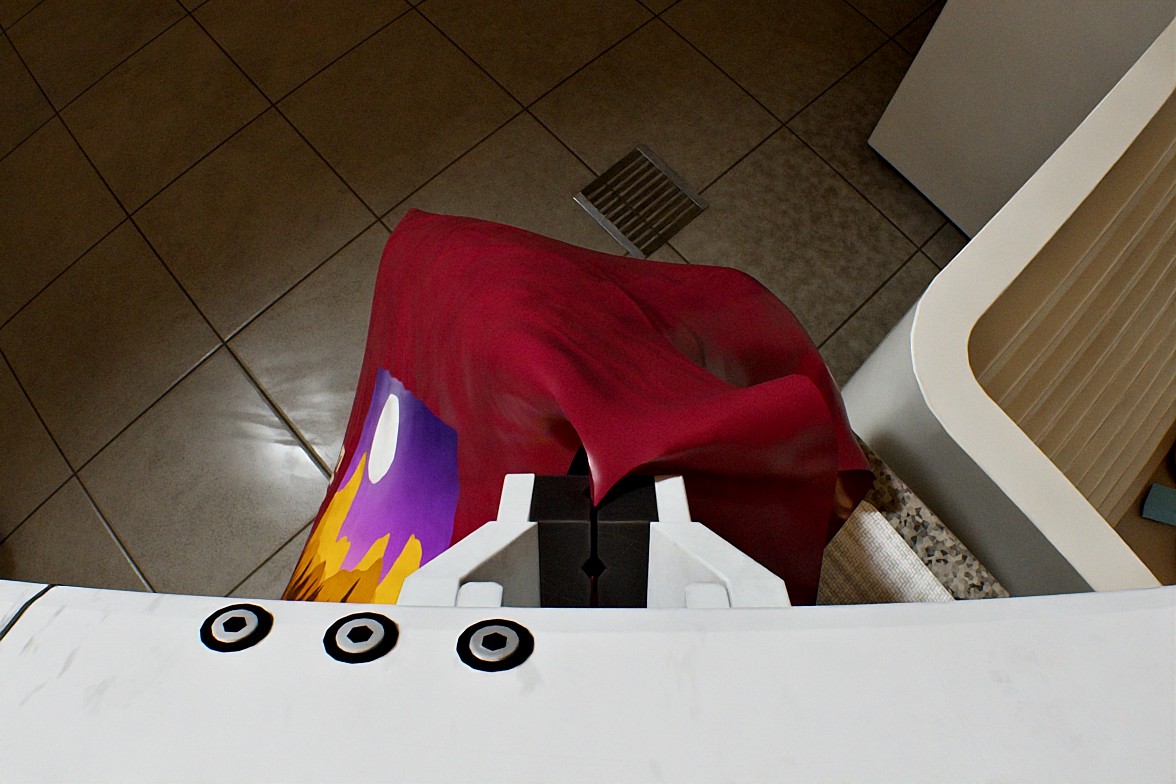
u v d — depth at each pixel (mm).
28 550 1115
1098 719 77
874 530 281
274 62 1362
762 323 262
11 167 1296
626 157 1319
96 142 1311
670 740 78
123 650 86
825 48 1401
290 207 1282
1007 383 370
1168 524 559
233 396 1192
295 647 89
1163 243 437
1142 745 73
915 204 1317
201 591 1111
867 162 1336
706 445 142
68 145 1309
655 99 1356
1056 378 406
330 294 1242
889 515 284
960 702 81
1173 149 406
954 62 1040
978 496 318
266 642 89
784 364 259
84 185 1287
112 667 84
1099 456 485
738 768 75
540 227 1282
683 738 78
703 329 240
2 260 1245
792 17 1419
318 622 93
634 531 130
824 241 1291
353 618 93
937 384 309
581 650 89
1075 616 92
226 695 82
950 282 321
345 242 1267
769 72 1381
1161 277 438
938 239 1301
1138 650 85
